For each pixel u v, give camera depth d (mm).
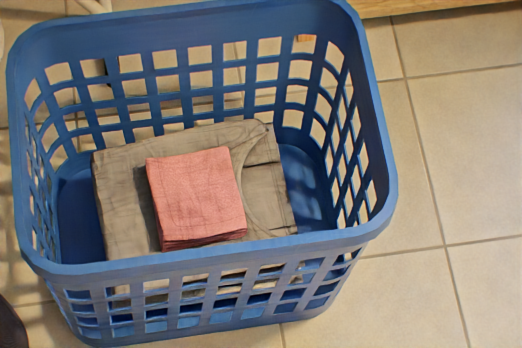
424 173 2331
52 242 2235
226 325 2150
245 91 2257
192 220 2128
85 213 2261
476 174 2335
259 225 2159
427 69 2441
